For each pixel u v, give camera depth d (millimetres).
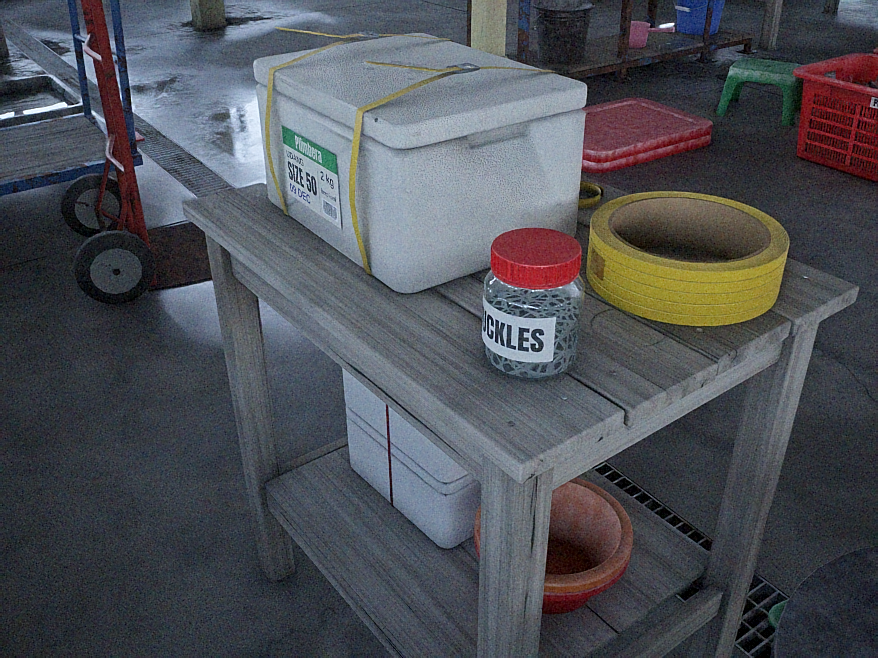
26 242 2554
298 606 1364
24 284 2322
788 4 5696
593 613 1078
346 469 1321
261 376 1214
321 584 1404
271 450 1283
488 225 899
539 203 929
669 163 3078
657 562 1150
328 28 5106
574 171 940
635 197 949
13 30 5237
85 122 2964
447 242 876
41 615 1349
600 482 1290
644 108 3414
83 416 1804
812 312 846
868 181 2920
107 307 2207
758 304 827
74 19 2877
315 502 1258
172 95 3902
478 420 698
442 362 773
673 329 818
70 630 1324
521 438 678
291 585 1402
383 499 1263
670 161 3095
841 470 1632
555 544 1156
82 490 1604
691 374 752
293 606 1364
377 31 5018
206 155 3195
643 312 835
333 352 933
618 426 711
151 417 1799
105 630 1324
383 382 858
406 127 789
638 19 5267
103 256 2130
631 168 3036
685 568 1140
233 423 1779
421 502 1171
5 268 2407
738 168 3031
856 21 5225
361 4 5758
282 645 1299
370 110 827
